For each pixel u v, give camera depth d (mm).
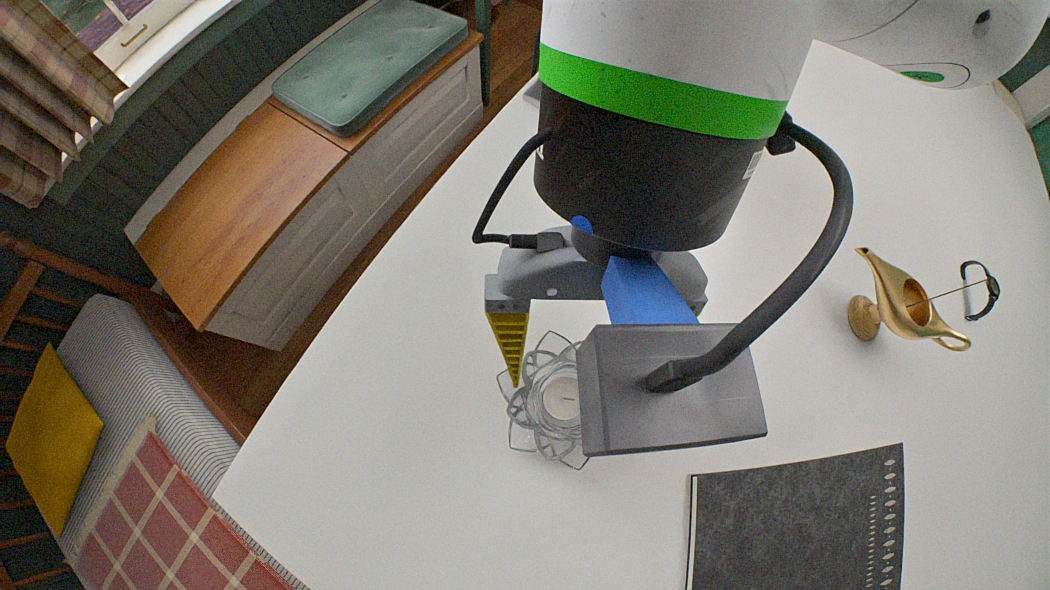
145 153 809
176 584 557
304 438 306
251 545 618
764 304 78
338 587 266
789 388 323
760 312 77
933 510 271
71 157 544
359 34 1001
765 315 76
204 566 577
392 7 1051
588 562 278
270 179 902
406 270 355
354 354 331
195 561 579
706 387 118
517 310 220
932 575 245
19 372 640
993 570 231
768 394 321
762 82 87
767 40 78
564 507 293
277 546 274
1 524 485
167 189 900
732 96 90
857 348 335
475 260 359
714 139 103
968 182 431
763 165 405
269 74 1031
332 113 896
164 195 894
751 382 119
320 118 899
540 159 152
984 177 441
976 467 281
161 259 831
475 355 332
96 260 816
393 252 361
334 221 1087
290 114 973
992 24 57
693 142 104
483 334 338
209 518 612
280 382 1167
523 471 303
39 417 569
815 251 75
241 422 858
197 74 816
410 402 319
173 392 756
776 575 254
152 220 867
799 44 81
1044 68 572
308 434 307
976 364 325
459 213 374
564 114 124
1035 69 606
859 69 497
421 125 1171
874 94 477
